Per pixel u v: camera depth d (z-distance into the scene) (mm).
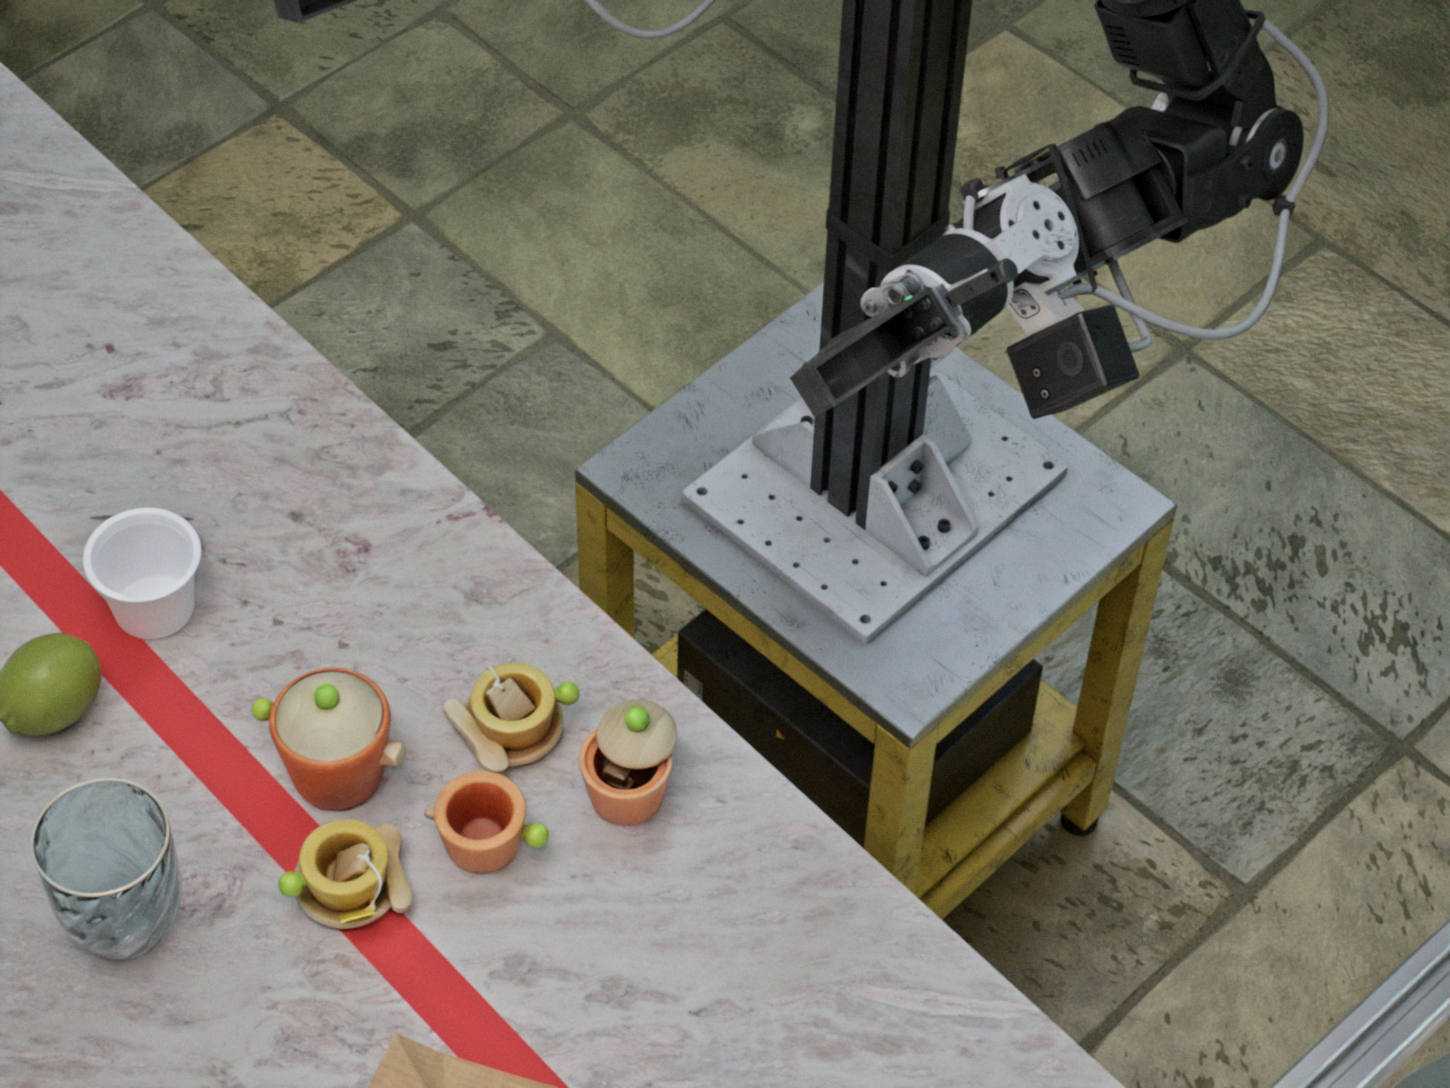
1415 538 2832
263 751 1797
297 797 1776
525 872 1745
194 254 2062
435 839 1759
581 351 2972
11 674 1763
